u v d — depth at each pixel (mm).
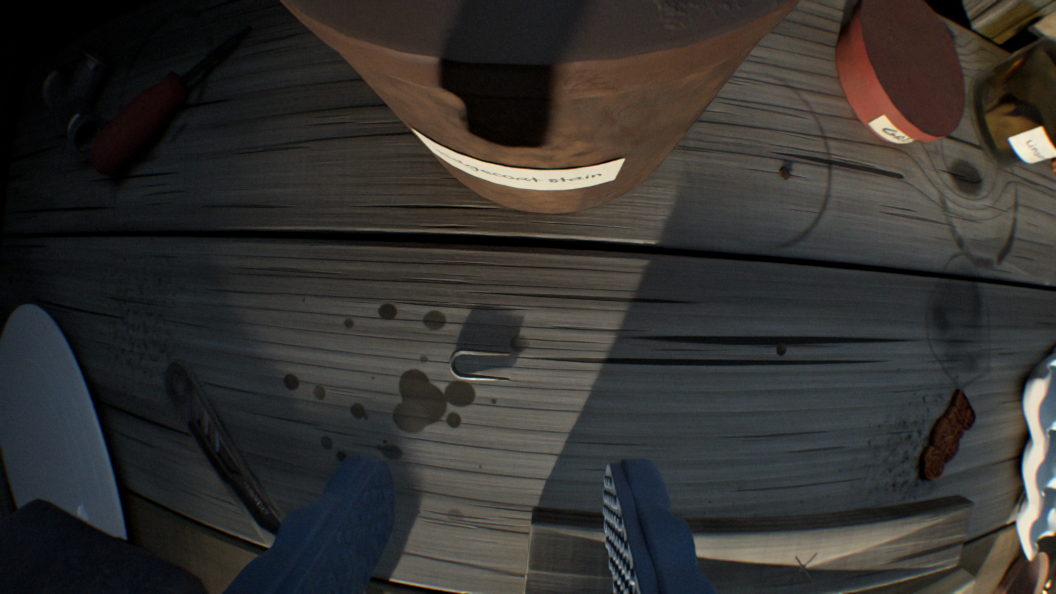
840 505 226
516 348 240
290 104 251
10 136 295
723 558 210
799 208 231
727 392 232
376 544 105
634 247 240
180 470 254
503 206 241
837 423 227
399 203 245
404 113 134
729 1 72
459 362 241
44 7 261
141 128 232
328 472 246
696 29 72
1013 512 211
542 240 242
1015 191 216
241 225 252
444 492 241
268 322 249
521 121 106
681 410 234
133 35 264
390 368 244
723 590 209
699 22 72
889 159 227
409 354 243
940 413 221
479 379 238
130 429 258
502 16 74
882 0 188
